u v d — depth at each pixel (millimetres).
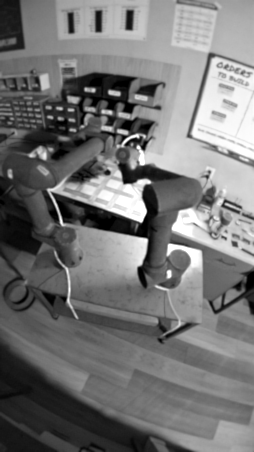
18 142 1745
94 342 1654
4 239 2196
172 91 1009
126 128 1219
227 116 984
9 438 585
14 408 1155
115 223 1908
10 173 678
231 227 1319
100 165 1525
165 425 1282
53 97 1322
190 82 931
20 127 1514
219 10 540
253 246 1237
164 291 1086
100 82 1112
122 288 1088
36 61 1101
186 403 1378
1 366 1475
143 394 1426
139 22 741
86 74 1101
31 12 790
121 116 1116
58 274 1117
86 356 1585
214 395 1402
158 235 738
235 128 1016
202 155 1273
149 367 1550
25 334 1650
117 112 1104
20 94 1377
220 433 1211
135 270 1150
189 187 628
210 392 1419
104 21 784
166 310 1027
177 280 1044
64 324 1726
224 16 556
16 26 888
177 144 1293
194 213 1370
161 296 1070
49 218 979
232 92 861
